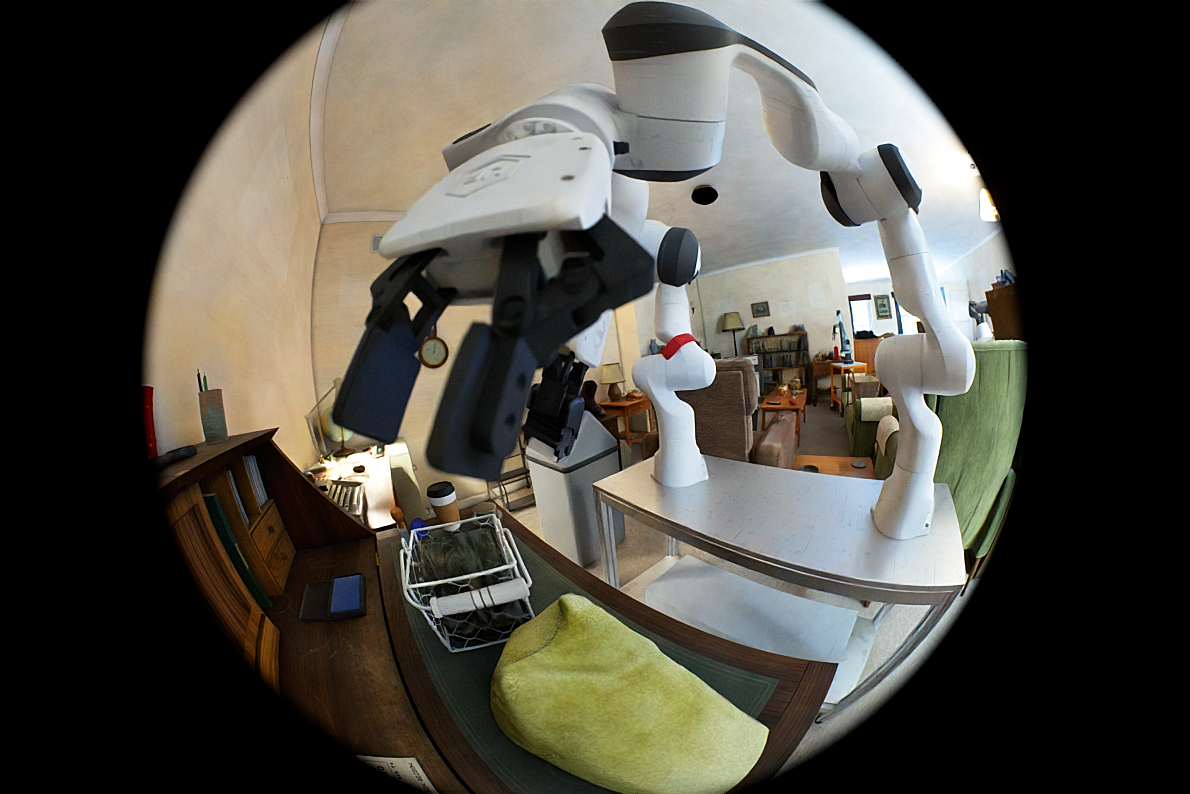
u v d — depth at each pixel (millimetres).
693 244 362
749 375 1042
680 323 744
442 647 197
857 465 836
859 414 1210
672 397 777
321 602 185
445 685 136
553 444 324
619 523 1410
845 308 2888
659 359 754
